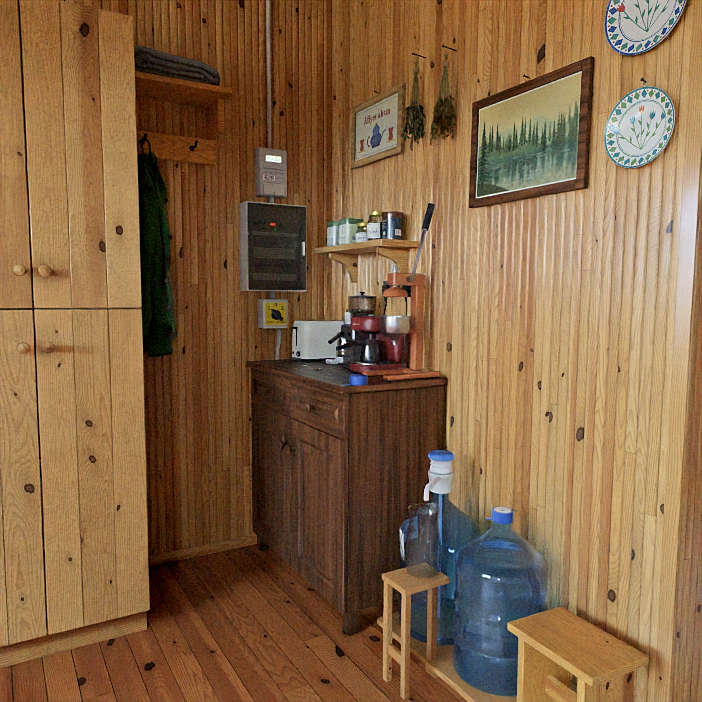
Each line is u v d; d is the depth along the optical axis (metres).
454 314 2.168
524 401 1.906
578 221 1.697
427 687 1.819
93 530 1.942
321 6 2.795
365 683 1.836
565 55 1.712
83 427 1.901
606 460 1.653
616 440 1.624
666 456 1.505
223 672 1.886
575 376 1.731
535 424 1.865
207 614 2.225
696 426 1.481
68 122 1.808
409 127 2.223
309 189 2.843
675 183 1.457
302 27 2.758
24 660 1.935
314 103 2.819
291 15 2.728
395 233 2.289
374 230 2.377
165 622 2.170
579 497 1.737
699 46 1.388
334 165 2.867
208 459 2.718
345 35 2.731
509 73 1.895
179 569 2.586
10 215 1.755
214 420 2.711
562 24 1.719
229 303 2.698
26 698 1.765
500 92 1.902
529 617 1.642
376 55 2.526
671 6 1.438
